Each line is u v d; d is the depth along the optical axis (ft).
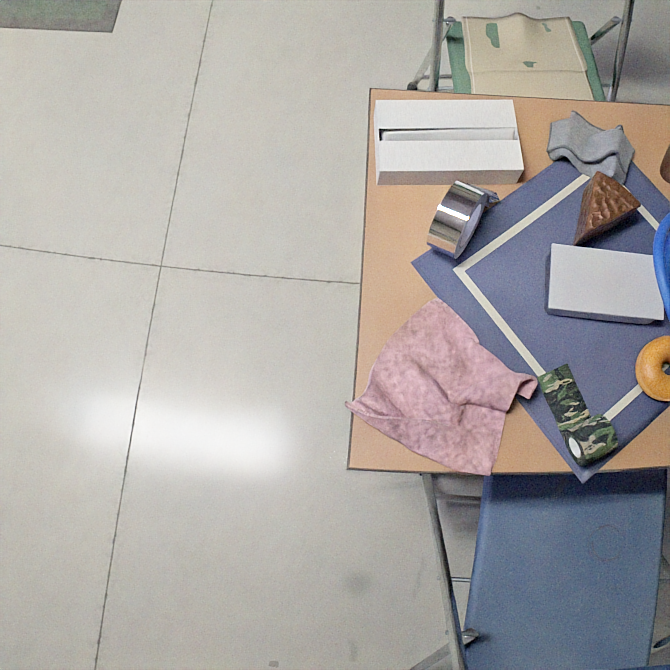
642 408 2.757
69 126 6.524
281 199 5.989
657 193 3.362
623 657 2.638
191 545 4.410
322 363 5.167
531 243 3.276
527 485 3.289
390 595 4.118
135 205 6.027
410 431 2.754
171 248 5.784
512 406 2.841
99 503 4.602
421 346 3.016
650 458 2.621
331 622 4.031
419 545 4.317
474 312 3.104
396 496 4.543
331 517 4.487
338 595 4.146
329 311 5.404
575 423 2.755
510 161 3.364
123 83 6.770
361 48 6.847
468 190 3.124
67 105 6.660
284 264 5.653
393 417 2.768
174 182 6.136
